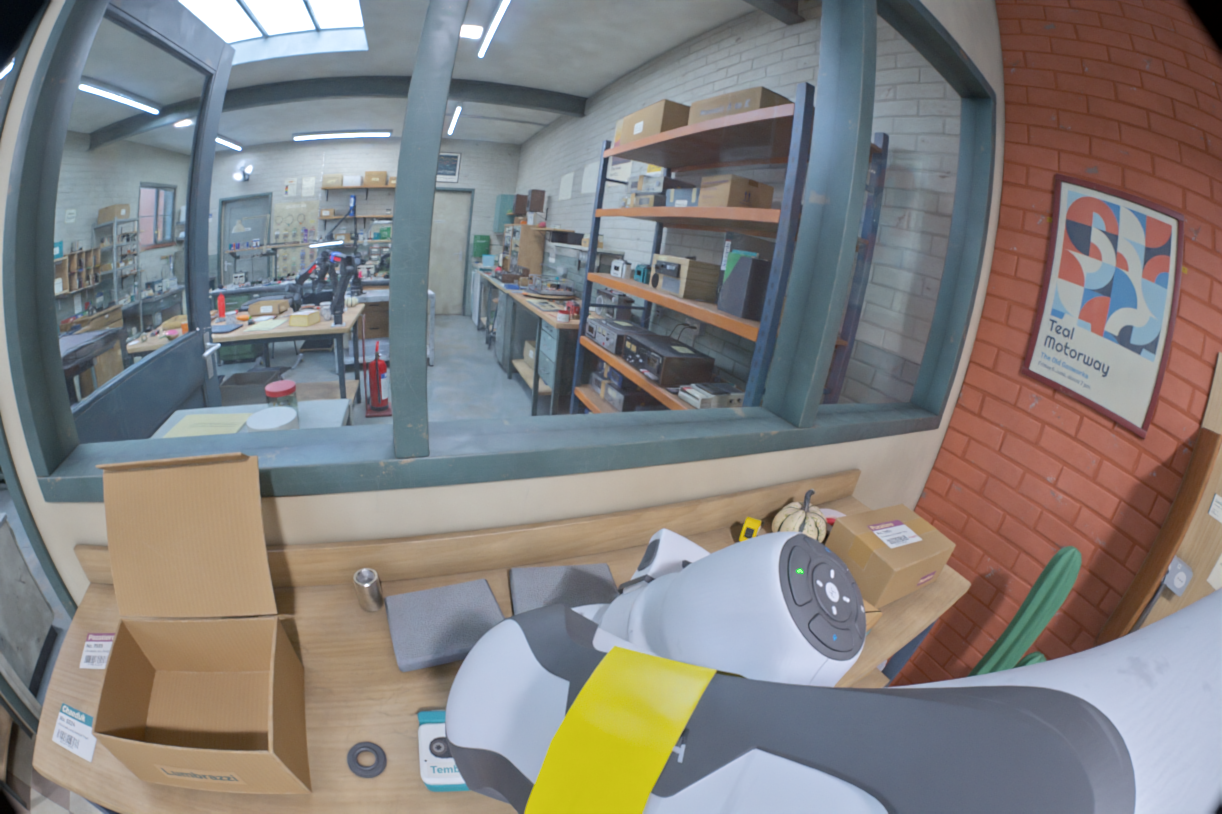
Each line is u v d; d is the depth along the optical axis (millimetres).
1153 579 394
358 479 504
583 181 3805
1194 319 360
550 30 2159
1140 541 547
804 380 791
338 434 550
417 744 357
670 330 2695
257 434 506
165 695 263
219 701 300
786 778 52
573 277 4155
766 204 1632
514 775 104
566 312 2732
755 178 1881
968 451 1116
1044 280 805
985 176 819
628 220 3084
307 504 491
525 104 3441
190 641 304
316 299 4437
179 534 316
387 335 4419
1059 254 745
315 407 891
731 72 1873
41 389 235
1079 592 717
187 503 328
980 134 786
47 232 185
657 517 732
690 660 214
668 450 694
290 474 460
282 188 4771
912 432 1051
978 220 880
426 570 589
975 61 634
